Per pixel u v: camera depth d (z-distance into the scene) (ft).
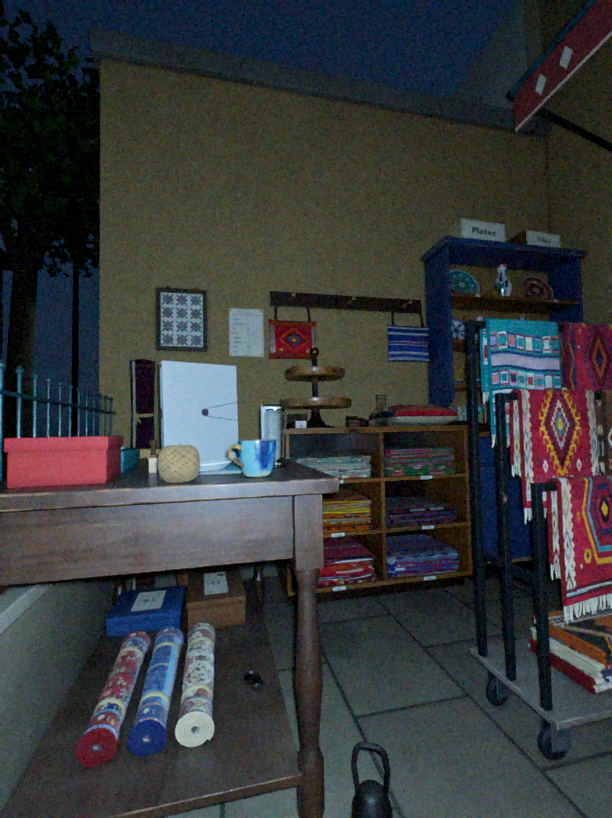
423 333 8.649
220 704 3.335
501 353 4.432
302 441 8.159
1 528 2.338
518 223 9.704
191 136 7.979
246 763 2.737
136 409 7.062
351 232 8.679
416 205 9.080
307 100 8.589
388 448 7.433
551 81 5.363
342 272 8.586
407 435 8.706
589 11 4.813
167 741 2.946
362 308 8.583
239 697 3.419
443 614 6.190
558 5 9.606
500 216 9.593
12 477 2.455
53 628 4.025
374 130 8.925
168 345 7.660
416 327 8.641
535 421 4.001
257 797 3.157
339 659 5.032
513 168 9.748
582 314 8.917
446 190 9.281
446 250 8.191
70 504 2.284
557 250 8.720
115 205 7.585
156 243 7.726
